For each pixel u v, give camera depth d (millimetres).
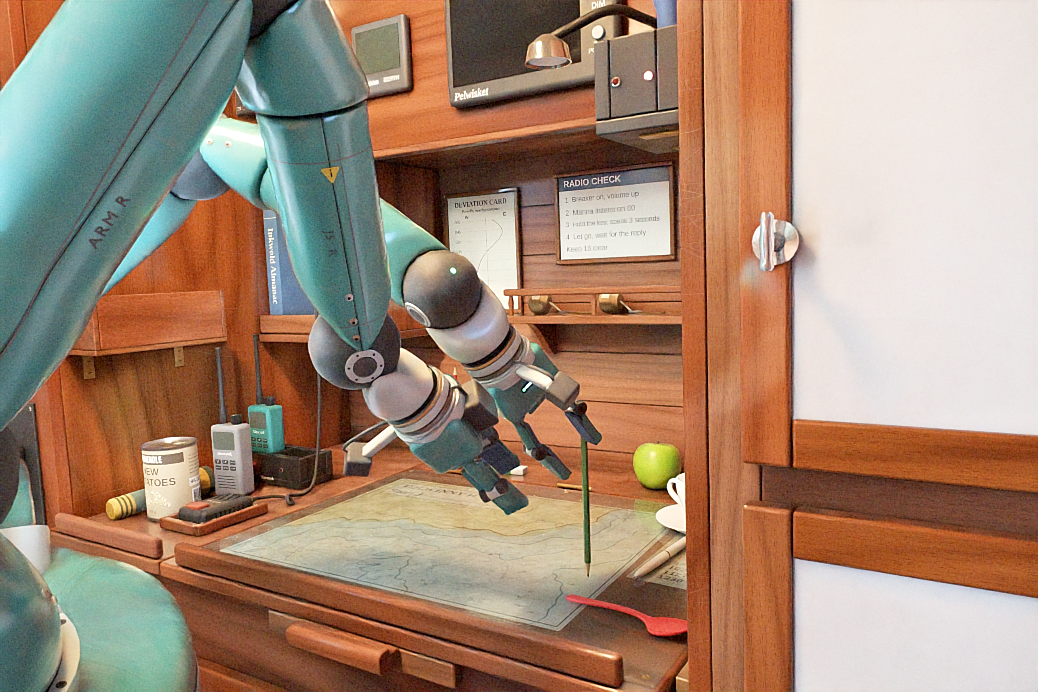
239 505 1138
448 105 1136
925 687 519
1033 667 485
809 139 521
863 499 542
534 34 1022
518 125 1076
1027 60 454
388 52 1164
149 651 554
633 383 1300
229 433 1240
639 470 1198
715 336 586
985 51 464
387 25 1159
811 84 517
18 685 430
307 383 1556
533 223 1371
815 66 515
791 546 554
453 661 729
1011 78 459
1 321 364
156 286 1270
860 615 536
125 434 1230
